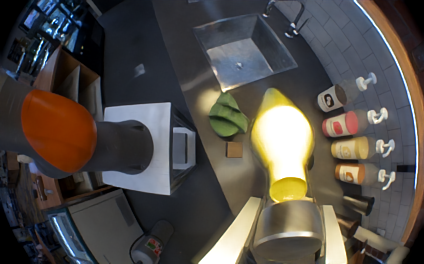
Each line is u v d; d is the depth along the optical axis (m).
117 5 1.783
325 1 0.292
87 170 0.290
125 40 1.590
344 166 0.413
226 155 0.447
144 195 1.312
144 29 1.607
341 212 0.434
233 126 0.475
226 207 1.297
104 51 1.581
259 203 0.071
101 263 0.453
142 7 1.705
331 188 0.455
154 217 1.278
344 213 0.431
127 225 1.017
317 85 0.516
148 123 0.555
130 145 0.418
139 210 1.286
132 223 1.099
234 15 0.570
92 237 0.553
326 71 0.523
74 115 0.168
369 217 0.346
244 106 0.504
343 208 0.436
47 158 0.114
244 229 0.055
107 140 0.336
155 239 0.909
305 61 0.533
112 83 1.492
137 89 1.470
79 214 0.564
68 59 0.814
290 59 0.539
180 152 1.126
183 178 0.783
